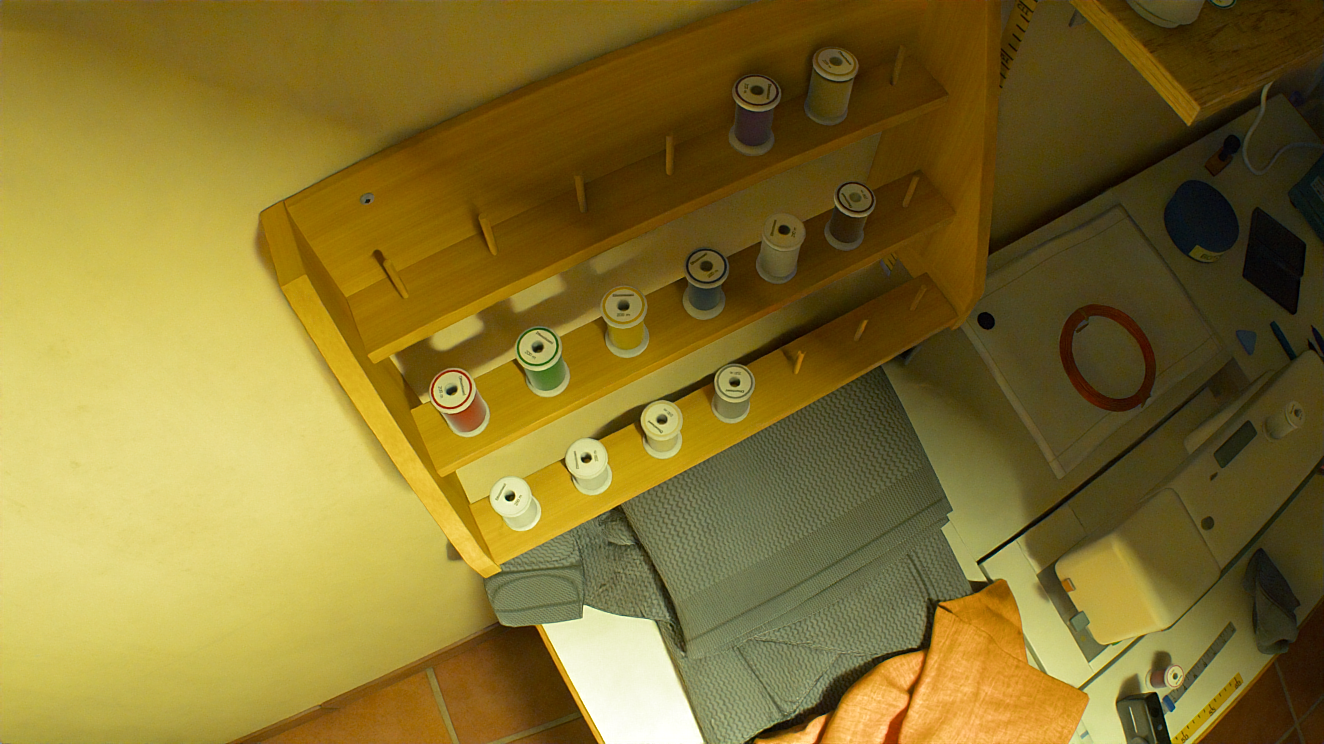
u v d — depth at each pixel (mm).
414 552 880
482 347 584
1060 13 571
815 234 555
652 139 465
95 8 221
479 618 1315
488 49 355
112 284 336
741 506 744
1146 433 908
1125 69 732
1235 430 625
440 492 467
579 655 758
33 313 314
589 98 408
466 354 581
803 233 503
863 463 753
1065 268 928
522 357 470
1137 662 732
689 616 686
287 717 1316
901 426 754
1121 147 943
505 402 506
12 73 216
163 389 423
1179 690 713
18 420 361
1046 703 709
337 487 650
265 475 570
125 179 294
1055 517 803
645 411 546
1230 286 923
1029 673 732
